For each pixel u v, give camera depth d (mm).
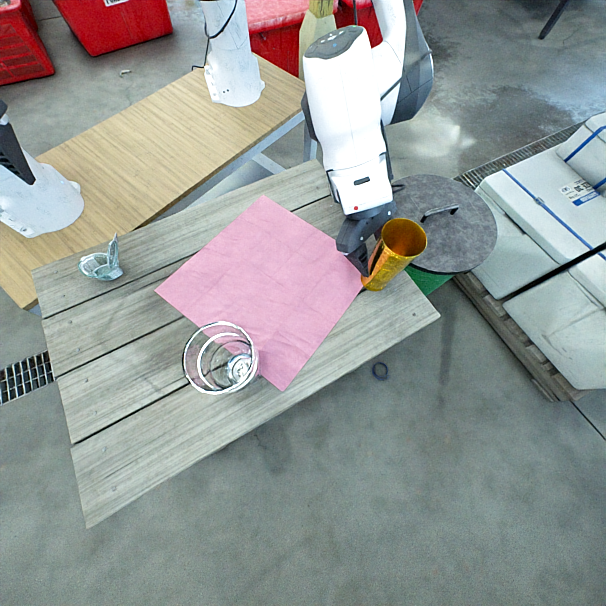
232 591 877
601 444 1062
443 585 895
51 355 495
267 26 1533
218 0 695
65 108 1716
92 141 832
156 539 922
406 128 1721
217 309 534
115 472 429
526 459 1035
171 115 885
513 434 1065
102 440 445
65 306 531
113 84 1817
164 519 942
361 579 894
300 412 1079
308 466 1009
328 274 565
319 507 962
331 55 304
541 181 986
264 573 894
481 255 802
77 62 1888
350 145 356
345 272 570
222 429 455
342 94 318
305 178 669
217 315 529
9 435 1032
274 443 1036
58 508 951
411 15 361
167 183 777
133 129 857
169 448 442
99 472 429
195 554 909
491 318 1193
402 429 1063
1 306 1221
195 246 589
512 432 1068
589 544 947
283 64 1765
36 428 1041
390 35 373
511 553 931
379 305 545
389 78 375
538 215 928
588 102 1831
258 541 924
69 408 462
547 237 894
